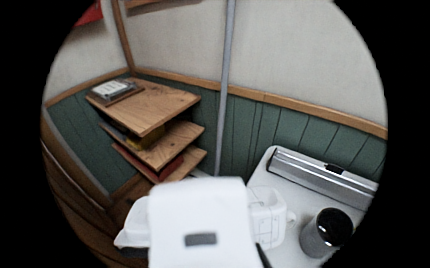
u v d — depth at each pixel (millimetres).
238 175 852
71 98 709
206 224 87
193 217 88
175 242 85
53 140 676
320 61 366
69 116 726
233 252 85
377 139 354
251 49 457
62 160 741
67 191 551
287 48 397
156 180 744
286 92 466
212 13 462
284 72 437
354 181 318
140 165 784
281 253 288
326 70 368
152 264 82
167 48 662
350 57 317
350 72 334
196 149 902
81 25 618
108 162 1006
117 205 1118
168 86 763
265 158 502
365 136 375
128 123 515
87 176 910
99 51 754
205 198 90
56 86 631
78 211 481
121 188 1151
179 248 84
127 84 728
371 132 353
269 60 444
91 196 951
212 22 479
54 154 694
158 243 85
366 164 407
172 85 768
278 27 381
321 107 413
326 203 364
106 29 738
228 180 102
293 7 334
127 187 1199
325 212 273
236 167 822
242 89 535
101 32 724
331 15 293
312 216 343
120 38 808
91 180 941
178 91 706
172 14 547
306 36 354
